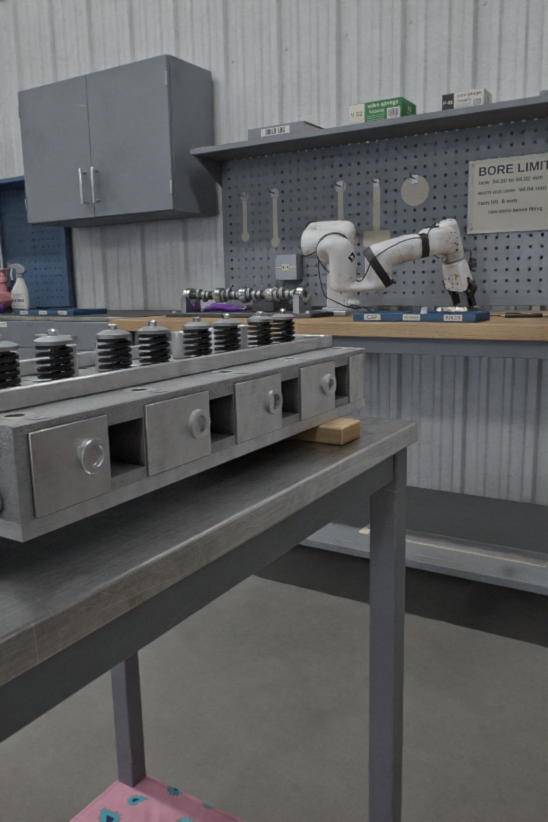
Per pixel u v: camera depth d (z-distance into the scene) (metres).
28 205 3.234
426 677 1.770
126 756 1.147
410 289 2.595
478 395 2.576
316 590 2.286
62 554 0.434
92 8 3.244
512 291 2.401
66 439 0.422
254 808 1.340
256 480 0.588
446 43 2.422
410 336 1.875
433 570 1.993
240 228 2.950
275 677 1.786
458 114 2.198
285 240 2.843
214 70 2.948
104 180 2.958
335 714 1.627
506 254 2.391
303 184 2.758
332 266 2.154
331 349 0.787
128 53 3.150
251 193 2.892
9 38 3.566
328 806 1.341
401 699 0.876
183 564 0.449
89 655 0.402
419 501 2.554
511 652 1.879
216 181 2.928
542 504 2.519
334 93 2.658
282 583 2.345
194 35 2.972
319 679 1.773
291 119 2.795
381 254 2.113
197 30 2.960
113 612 0.396
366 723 1.591
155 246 3.272
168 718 1.626
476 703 1.656
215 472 0.616
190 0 2.948
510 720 1.589
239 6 2.827
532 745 1.502
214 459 0.560
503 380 2.517
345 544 2.154
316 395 0.700
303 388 0.675
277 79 2.777
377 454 0.718
